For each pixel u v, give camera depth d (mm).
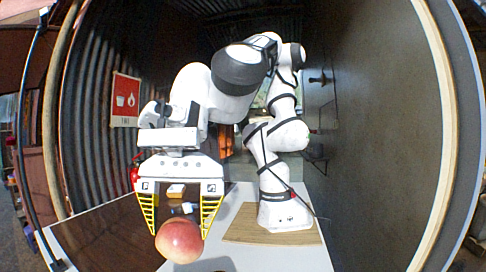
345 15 676
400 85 387
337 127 1099
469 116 156
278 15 2023
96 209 522
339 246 891
